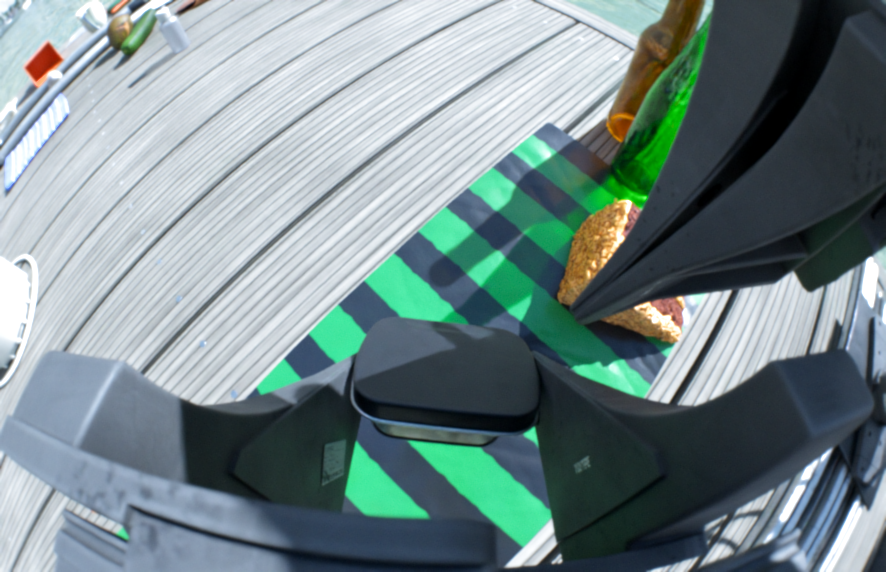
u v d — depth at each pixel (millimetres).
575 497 85
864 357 224
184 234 359
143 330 321
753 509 226
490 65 423
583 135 375
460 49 439
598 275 105
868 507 158
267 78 446
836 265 64
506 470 263
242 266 341
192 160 399
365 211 351
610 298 102
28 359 316
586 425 81
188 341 314
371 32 468
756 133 57
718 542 221
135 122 449
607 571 54
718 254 69
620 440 64
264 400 79
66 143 468
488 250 329
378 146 381
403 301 316
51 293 349
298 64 451
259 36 496
